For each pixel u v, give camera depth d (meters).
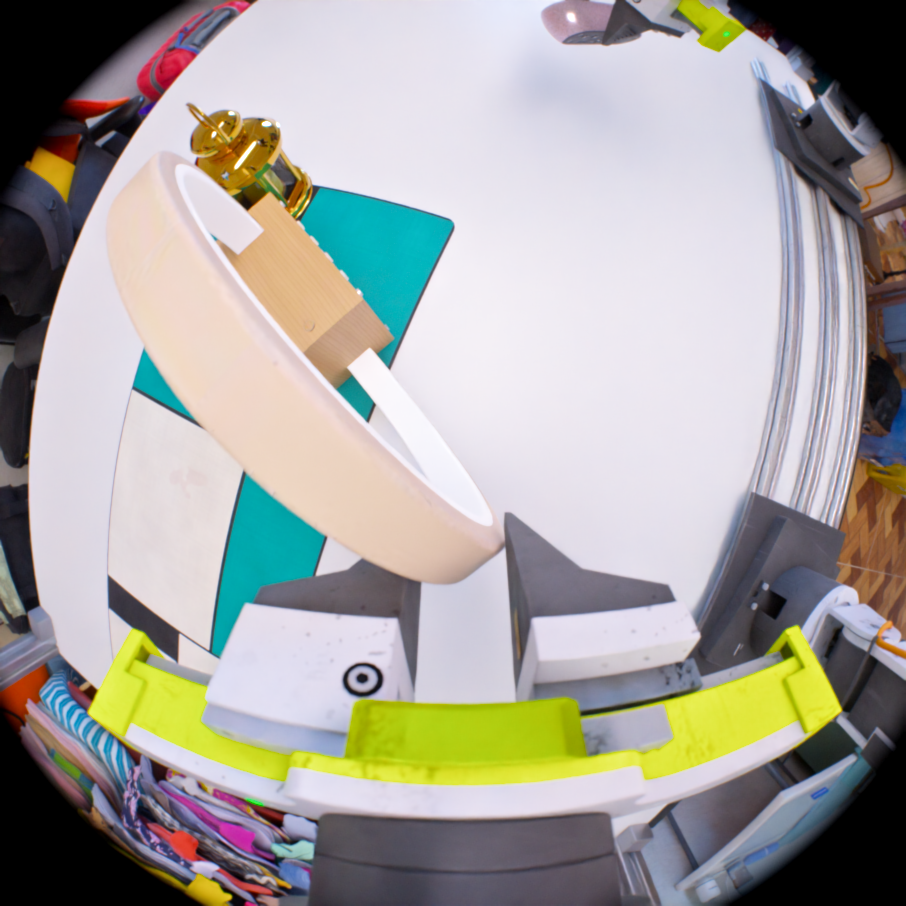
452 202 0.269
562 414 0.281
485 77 0.257
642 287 0.274
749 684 0.062
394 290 0.272
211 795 0.373
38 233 0.293
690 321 0.275
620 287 0.274
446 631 0.293
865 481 1.116
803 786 0.448
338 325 0.184
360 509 0.072
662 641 0.068
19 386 0.485
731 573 0.264
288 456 0.063
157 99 0.563
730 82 0.247
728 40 0.082
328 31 0.246
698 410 0.281
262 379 0.057
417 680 0.297
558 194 0.268
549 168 0.266
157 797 0.302
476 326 0.276
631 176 0.266
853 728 0.096
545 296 0.275
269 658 0.065
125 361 0.276
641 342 0.277
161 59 0.411
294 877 0.271
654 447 0.283
